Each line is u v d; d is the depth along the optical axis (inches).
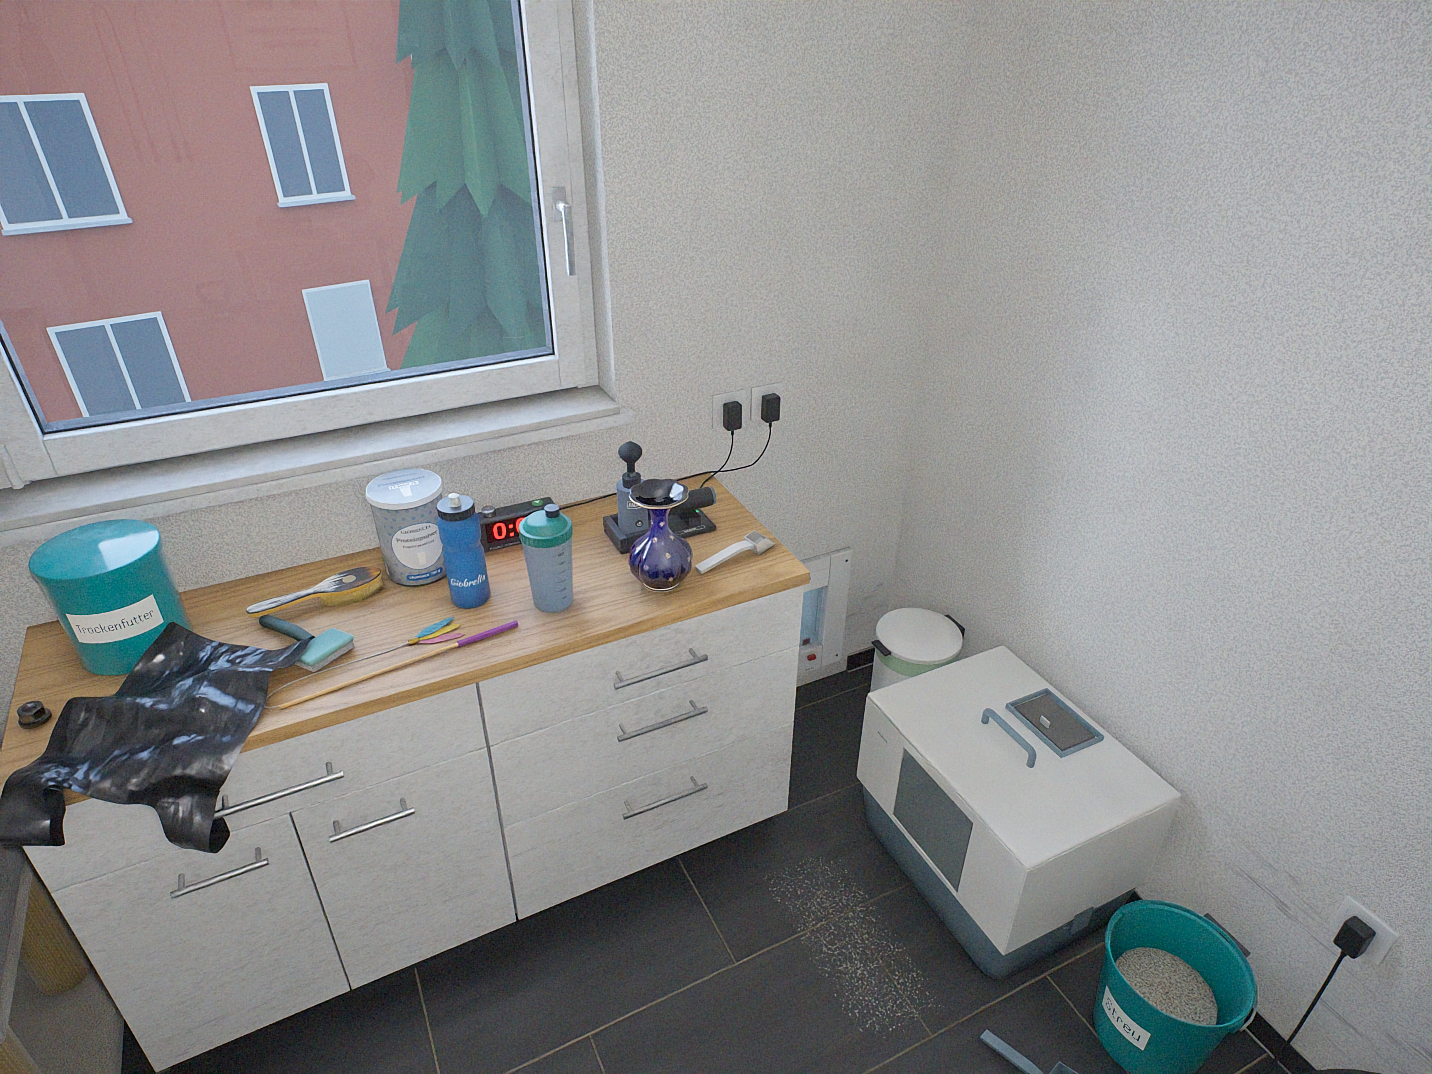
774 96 70.29
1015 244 76.01
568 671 65.44
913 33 72.97
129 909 58.72
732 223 73.86
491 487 75.76
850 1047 72.03
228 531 67.87
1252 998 65.94
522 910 76.05
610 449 79.13
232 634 64.26
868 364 87.50
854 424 90.47
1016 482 82.52
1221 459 63.78
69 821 53.91
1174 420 66.37
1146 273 65.62
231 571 69.46
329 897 65.77
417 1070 70.42
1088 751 76.44
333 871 64.75
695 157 69.81
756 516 90.62
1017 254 76.06
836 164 75.50
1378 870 61.10
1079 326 72.03
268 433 68.77
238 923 63.22
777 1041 72.33
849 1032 72.99
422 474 68.54
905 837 82.10
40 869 54.61
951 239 82.72
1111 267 68.13
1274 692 64.52
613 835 76.63
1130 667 75.71
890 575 104.32
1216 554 65.93
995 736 77.73
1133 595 73.58
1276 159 55.98
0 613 63.81
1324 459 57.55
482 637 63.77
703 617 68.87
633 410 78.25
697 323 76.90
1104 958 70.84
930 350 88.97
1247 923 71.60
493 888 73.13
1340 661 59.78
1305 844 65.37
